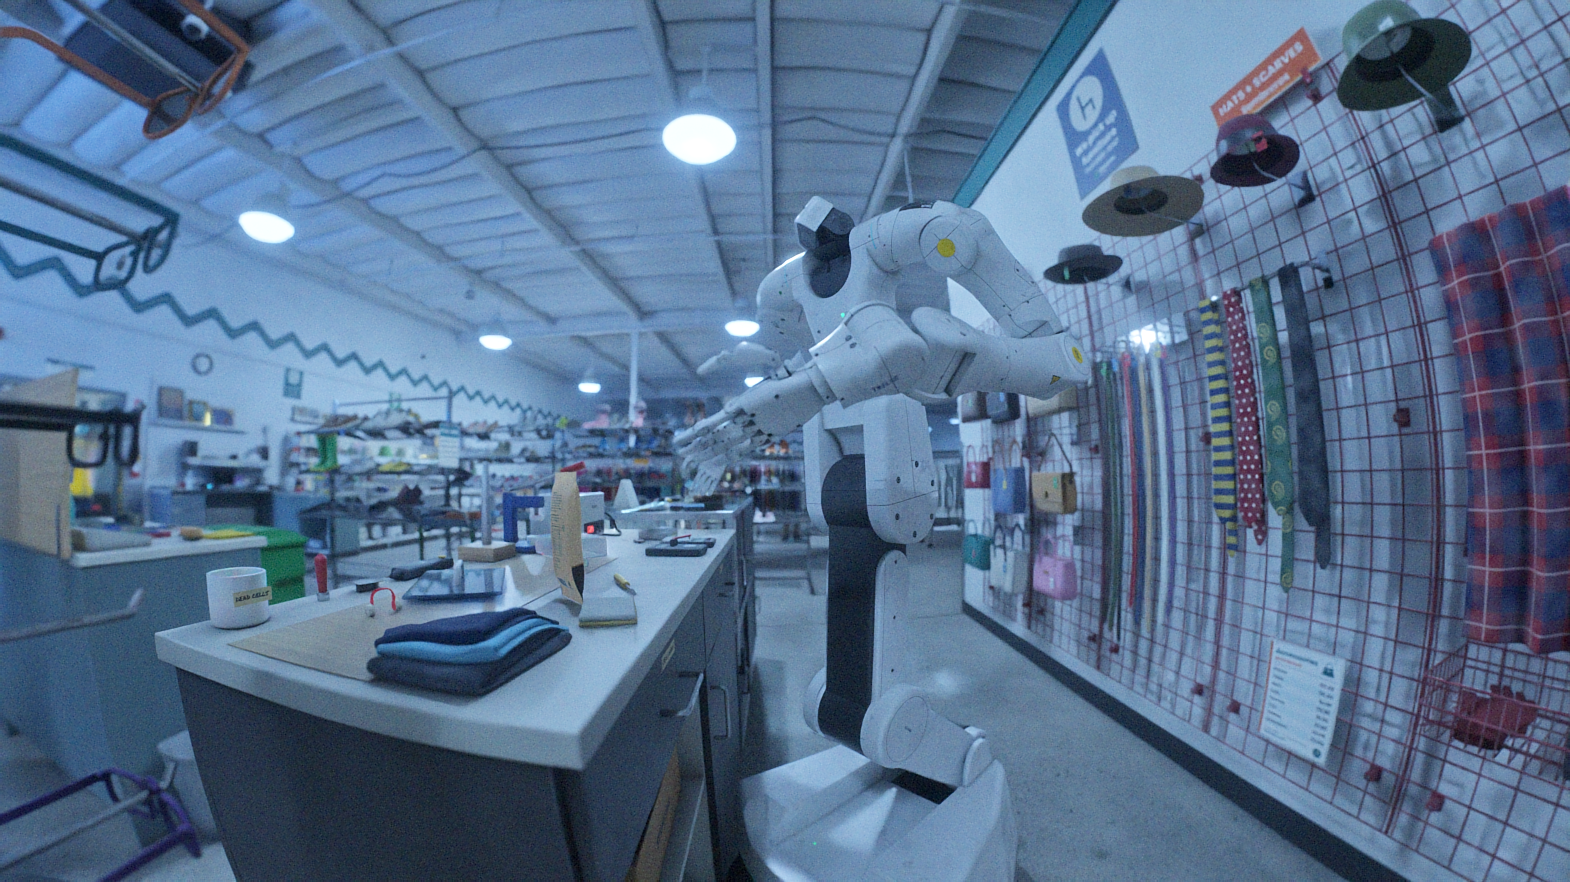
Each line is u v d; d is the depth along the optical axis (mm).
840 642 802
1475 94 285
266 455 5178
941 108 4031
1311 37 563
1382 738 529
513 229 6180
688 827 667
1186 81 1025
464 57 2915
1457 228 346
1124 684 1510
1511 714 243
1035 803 1145
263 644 283
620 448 4198
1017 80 3521
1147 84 1195
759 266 8632
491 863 254
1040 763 1351
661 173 5404
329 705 245
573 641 427
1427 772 406
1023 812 1114
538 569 765
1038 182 2058
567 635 421
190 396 3929
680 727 596
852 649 779
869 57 3464
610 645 424
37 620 430
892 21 3056
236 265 4489
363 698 248
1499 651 331
